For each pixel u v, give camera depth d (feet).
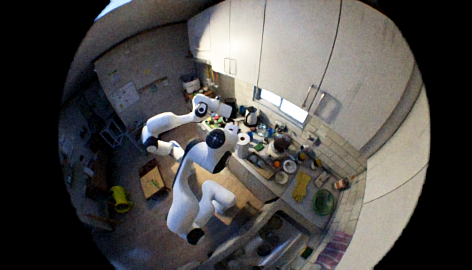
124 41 1.766
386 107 0.576
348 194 1.950
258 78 2.227
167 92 5.898
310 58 1.212
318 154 3.115
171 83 5.756
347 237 0.531
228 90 5.051
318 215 2.069
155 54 3.793
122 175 4.377
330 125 1.534
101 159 2.874
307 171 3.058
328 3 0.395
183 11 2.086
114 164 4.678
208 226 3.750
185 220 0.876
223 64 2.737
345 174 2.466
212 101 2.336
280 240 2.113
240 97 4.687
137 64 3.291
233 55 2.284
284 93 1.953
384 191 0.398
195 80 5.809
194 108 2.128
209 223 3.861
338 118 1.357
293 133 3.563
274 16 1.082
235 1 1.175
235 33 1.813
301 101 1.770
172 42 4.055
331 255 0.465
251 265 1.549
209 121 4.298
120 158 5.206
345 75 0.947
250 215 4.273
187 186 1.196
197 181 3.221
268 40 1.488
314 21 0.766
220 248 2.280
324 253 0.594
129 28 1.120
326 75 1.181
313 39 0.981
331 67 1.051
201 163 1.201
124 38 1.588
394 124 0.521
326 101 1.400
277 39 1.369
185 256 2.373
